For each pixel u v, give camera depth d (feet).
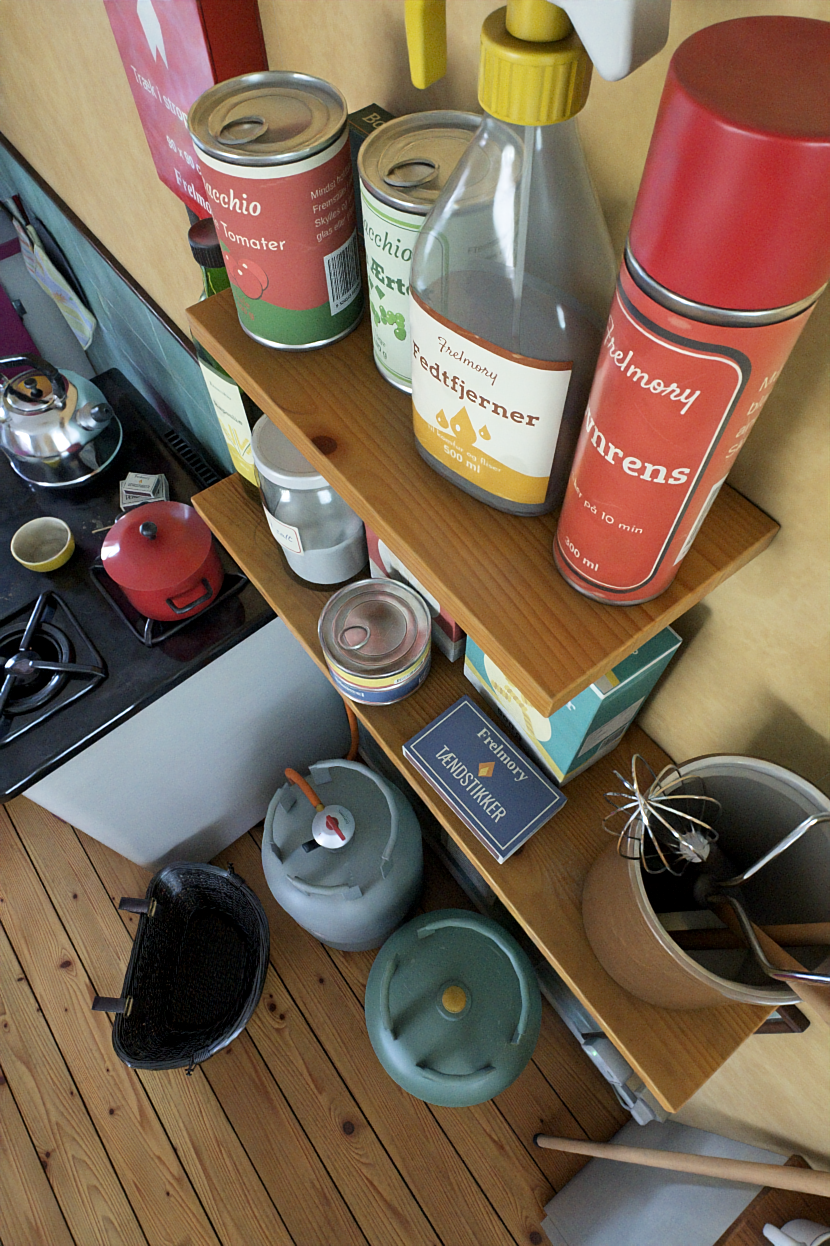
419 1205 4.907
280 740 5.204
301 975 5.531
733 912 1.369
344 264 1.298
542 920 1.732
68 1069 5.283
